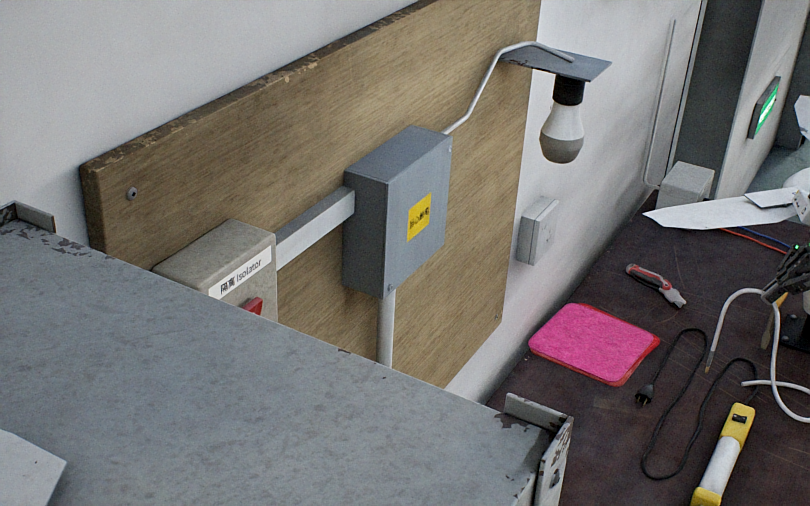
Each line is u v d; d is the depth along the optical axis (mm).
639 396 1685
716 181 3448
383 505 422
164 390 480
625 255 2115
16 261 572
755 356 1823
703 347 1839
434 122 1142
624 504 1481
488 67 1211
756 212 1612
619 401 1690
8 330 515
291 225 916
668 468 1553
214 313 538
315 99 897
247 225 819
